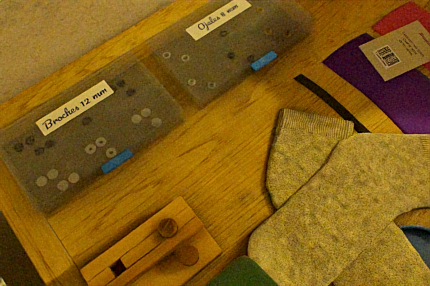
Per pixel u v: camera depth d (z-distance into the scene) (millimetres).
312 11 563
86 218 443
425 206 437
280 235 421
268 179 452
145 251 397
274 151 465
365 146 461
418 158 458
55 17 491
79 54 562
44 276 417
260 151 474
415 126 484
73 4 494
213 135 484
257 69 488
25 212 446
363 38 541
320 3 569
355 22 553
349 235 413
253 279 223
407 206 432
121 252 397
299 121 481
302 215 425
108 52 537
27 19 468
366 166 449
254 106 500
